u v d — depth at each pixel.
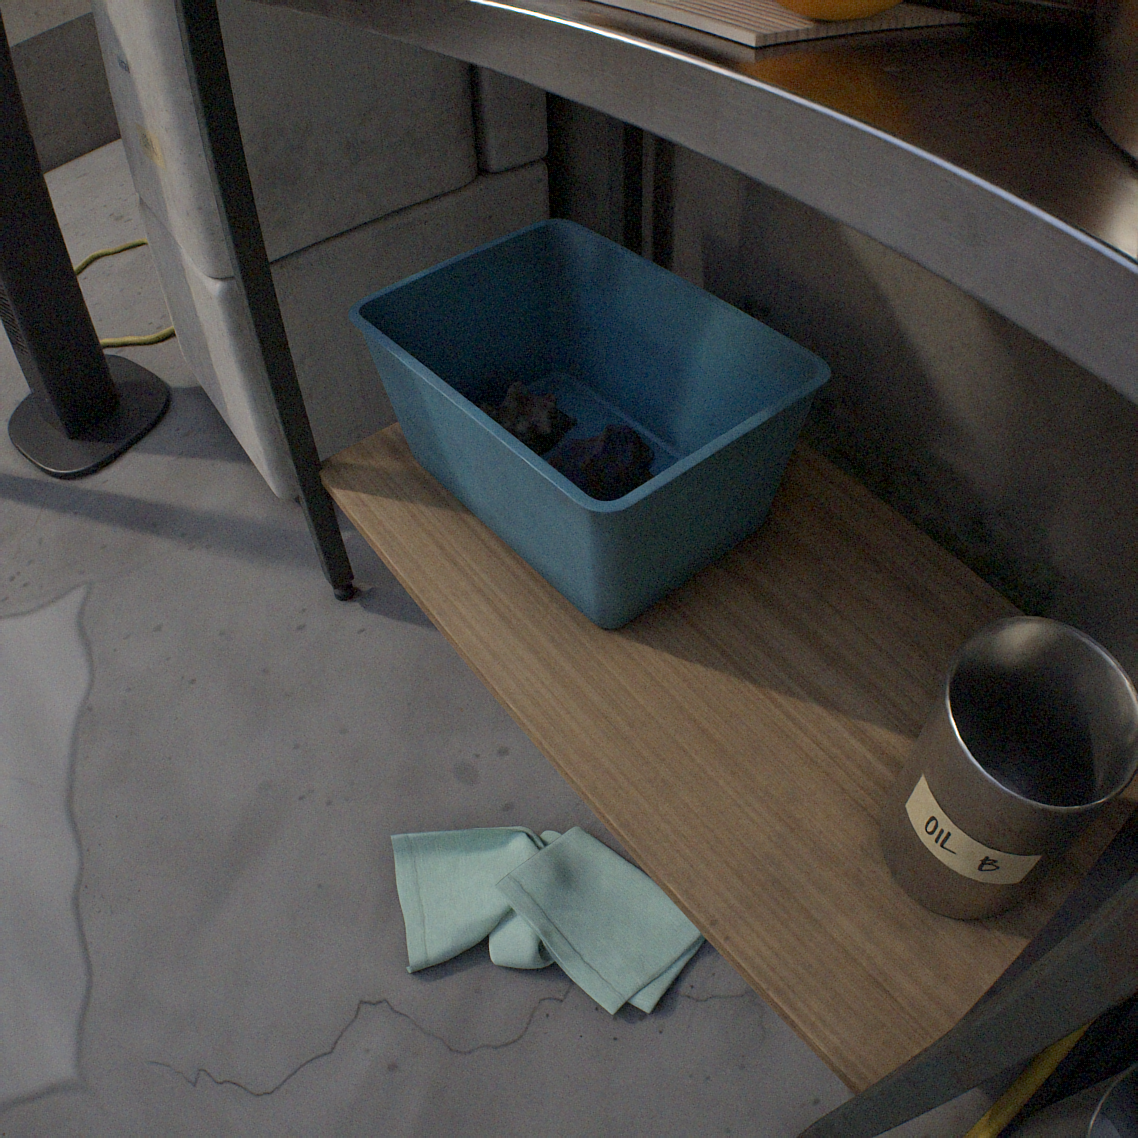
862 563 0.923
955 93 0.206
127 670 1.121
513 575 0.921
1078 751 0.648
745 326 0.865
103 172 2.342
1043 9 0.251
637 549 0.776
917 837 0.643
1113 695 0.595
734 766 0.775
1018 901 0.667
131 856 0.944
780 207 0.952
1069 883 0.680
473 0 0.277
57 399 1.358
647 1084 0.790
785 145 0.208
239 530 1.285
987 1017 0.347
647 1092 0.785
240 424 1.252
